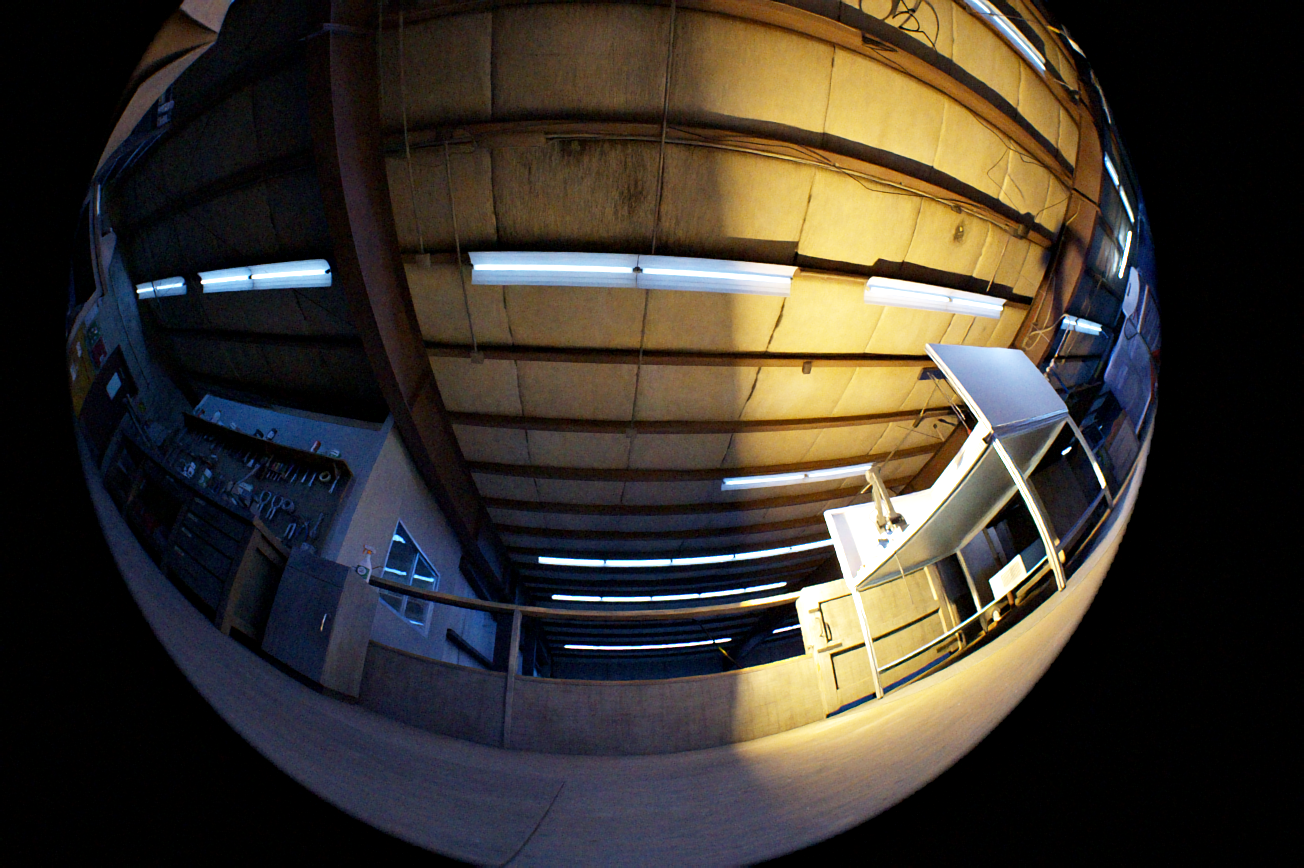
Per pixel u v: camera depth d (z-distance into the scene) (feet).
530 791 1.337
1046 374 8.701
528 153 8.399
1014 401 3.952
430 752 2.051
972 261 9.641
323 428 10.069
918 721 1.071
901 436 15.491
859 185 8.616
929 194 8.295
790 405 13.653
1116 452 3.019
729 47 6.730
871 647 4.702
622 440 14.809
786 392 13.164
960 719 0.535
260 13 4.472
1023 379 4.458
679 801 1.106
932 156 7.786
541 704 5.172
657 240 9.902
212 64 4.767
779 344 11.851
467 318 11.153
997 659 1.184
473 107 7.627
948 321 11.254
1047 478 4.774
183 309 10.500
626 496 17.382
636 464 15.679
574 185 8.815
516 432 14.505
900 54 5.817
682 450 15.006
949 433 16.074
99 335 5.331
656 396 13.243
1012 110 6.004
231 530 4.409
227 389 13.862
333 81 5.318
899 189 8.612
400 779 0.825
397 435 10.931
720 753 3.294
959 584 6.314
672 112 7.845
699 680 5.706
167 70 0.512
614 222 9.438
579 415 13.803
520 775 1.903
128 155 2.497
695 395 13.229
